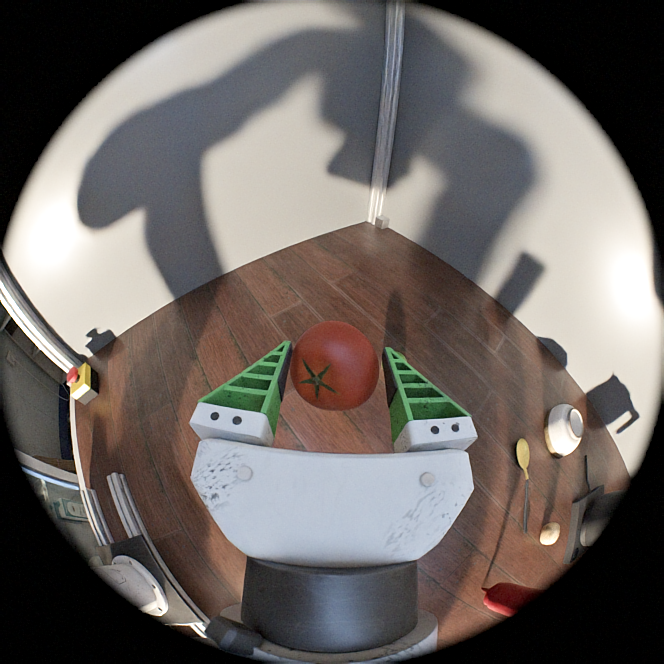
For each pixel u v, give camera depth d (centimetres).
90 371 31.3
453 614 9.5
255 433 8.4
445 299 52.5
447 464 6.8
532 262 39.3
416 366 40.6
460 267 59.8
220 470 6.3
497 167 33.9
